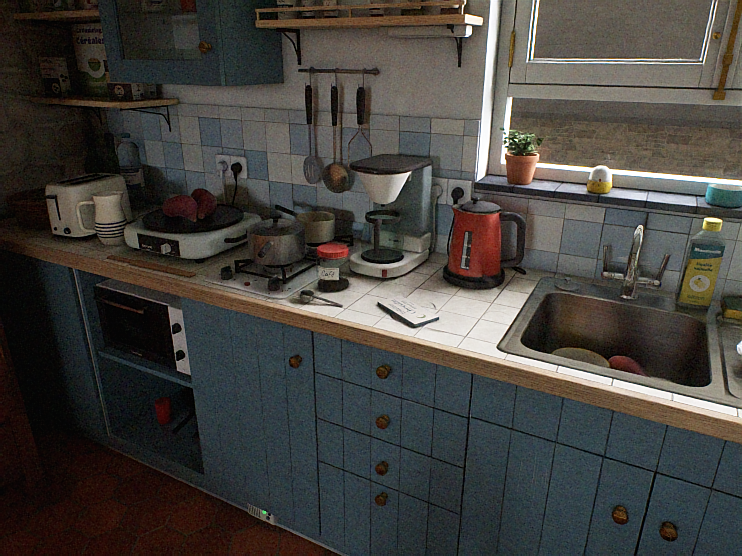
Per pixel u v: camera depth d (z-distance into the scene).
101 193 1.880
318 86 1.851
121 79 1.837
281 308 1.414
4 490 2.049
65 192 1.860
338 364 1.437
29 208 1.999
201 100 2.107
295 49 1.814
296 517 1.735
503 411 1.248
